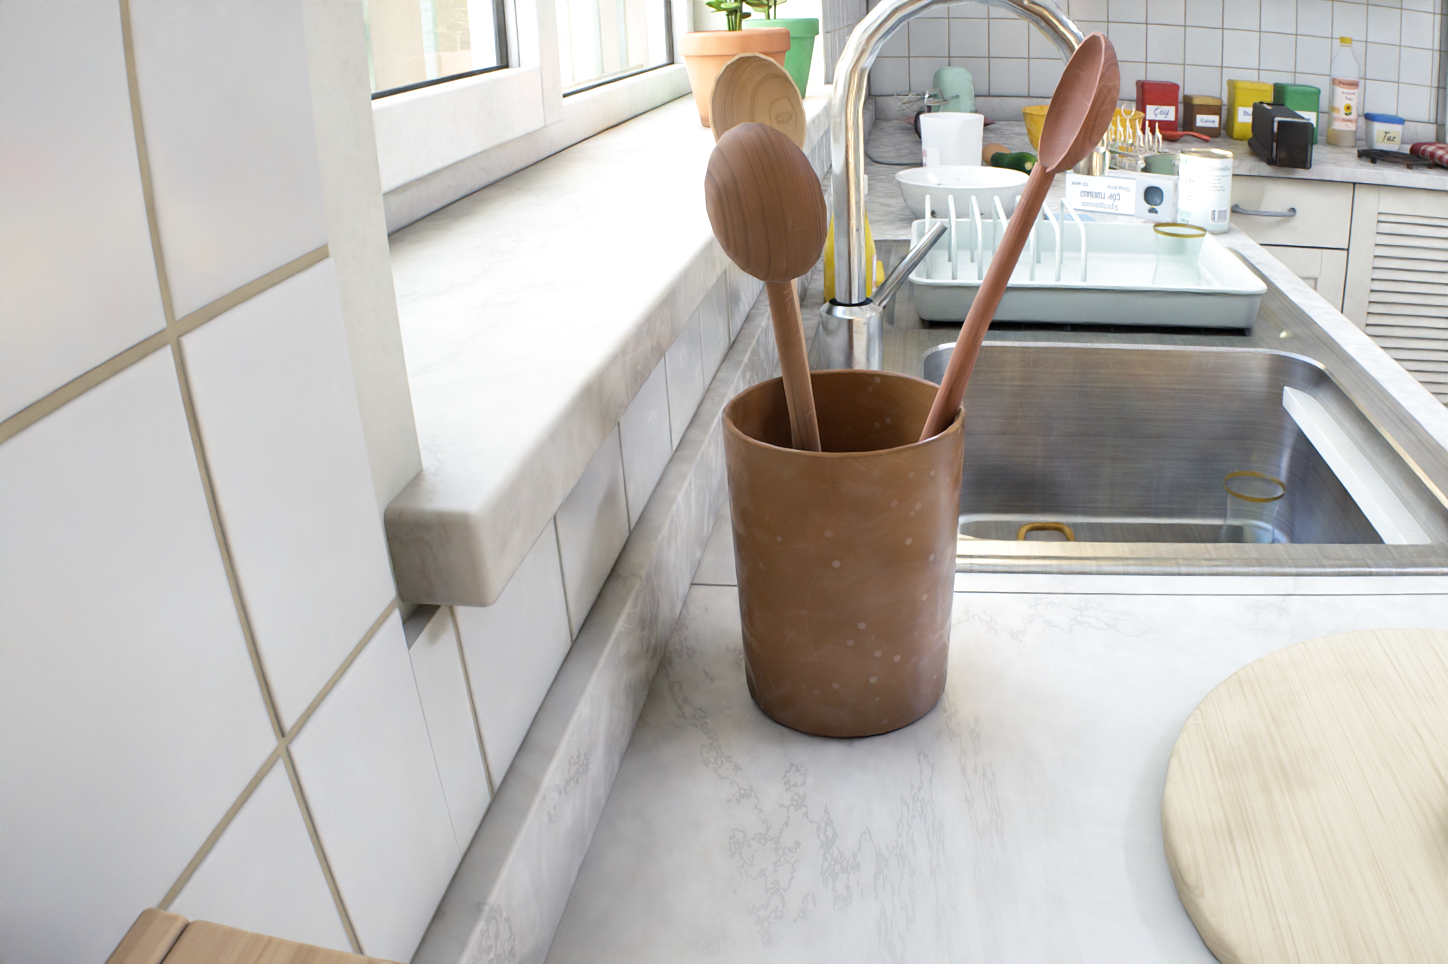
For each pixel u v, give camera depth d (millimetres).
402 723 301
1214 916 357
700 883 412
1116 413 1010
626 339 453
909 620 471
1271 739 444
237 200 217
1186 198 1436
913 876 410
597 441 414
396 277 572
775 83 499
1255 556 619
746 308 886
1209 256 1219
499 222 696
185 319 203
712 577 634
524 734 400
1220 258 1173
